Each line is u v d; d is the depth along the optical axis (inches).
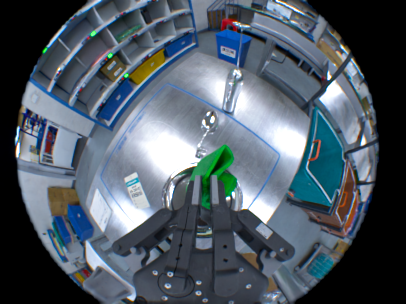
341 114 9.79
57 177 28.39
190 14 29.71
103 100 32.97
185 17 32.83
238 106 10.67
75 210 33.22
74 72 18.72
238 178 9.25
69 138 40.77
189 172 9.71
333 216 8.77
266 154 9.35
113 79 33.00
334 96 10.06
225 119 10.52
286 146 9.19
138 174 10.37
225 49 35.43
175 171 9.36
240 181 9.17
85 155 48.36
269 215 8.00
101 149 46.72
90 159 46.87
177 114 11.23
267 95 10.61
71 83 20.66
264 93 10.71
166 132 10.94
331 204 9.60
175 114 11.26
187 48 50.95
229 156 5.73
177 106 11.45
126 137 11.49
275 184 8.61
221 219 2.64
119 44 21.99
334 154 15.54
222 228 2.38
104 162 11.28
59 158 33.27
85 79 19.99
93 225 37.62
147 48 37.66
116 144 11.52
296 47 12.08
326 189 14.33
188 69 12.66
